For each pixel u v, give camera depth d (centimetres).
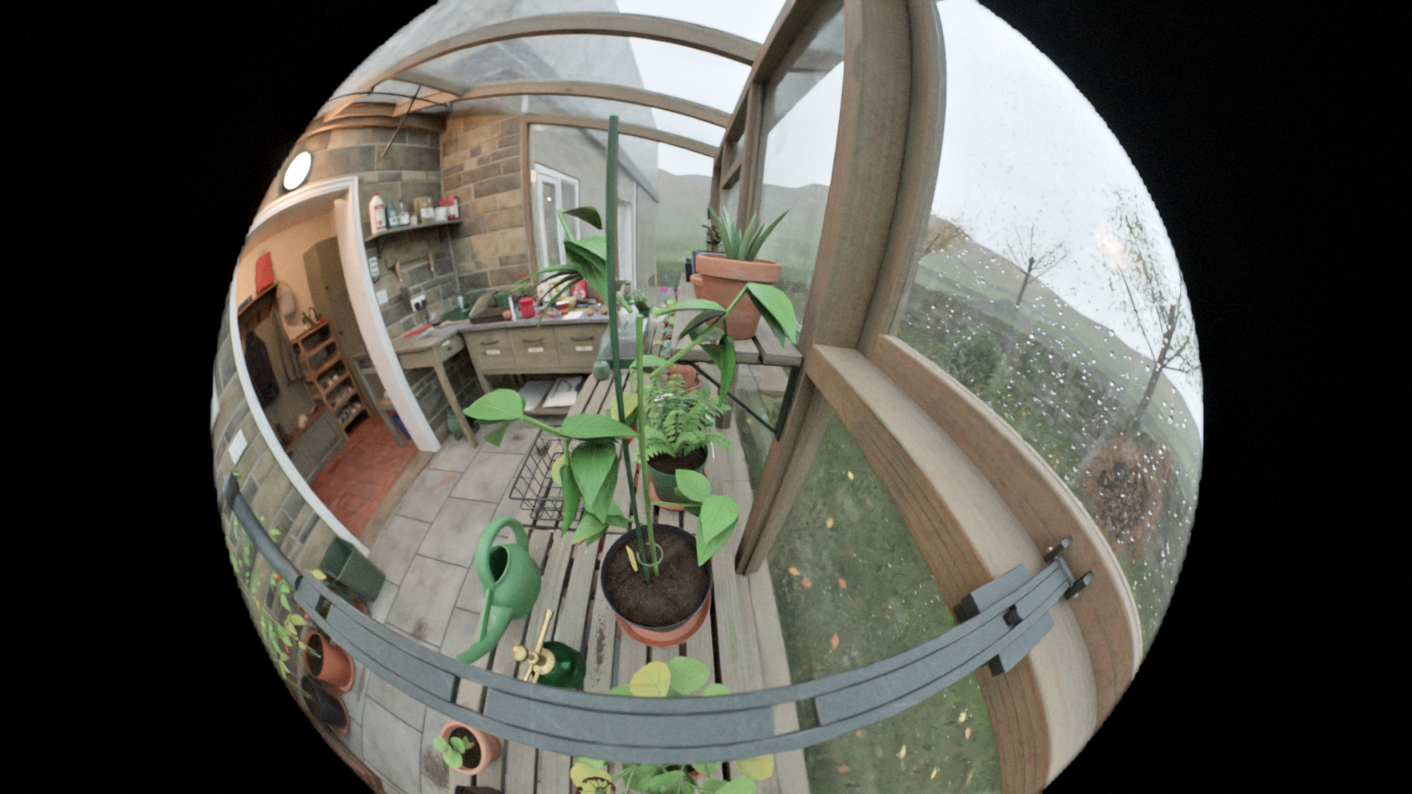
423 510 125.3
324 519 61.2
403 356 124.3
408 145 70.2
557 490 65.1
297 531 40.9
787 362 33.3
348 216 54.3
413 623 74.1
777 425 42.3
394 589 82.2
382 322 104.3
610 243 12.4
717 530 18.3
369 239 74.1
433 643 71.5
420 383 148.5
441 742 12.1
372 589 71.9
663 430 57.1
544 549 51.9
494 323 149.3
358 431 165.5
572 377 219.8
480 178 126.7
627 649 38.9
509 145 117.3
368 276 84.4
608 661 36.7
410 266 118.5
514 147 119.3
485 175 126.4
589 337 164.4
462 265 165.1
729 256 30.6
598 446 16.3
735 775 22.9
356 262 73.2
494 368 169.2
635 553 40.9
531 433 196.3
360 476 128.3
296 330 83.1
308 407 110.8
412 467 149.0
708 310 19.8
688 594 36.4
